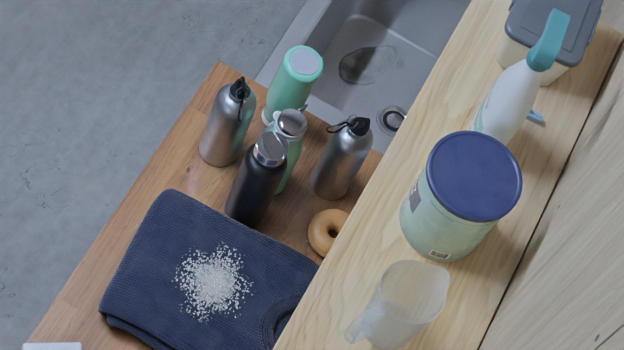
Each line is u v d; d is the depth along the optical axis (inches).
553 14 70.67
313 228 96.98
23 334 126.84
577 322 52.47
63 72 140.75
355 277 72.83
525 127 79.94
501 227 76.39
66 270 130.83
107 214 134.57
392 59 122.11
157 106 141.51
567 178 76.24
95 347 90.65
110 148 138.00
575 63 78.00
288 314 94.48
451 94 79.77
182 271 92.37
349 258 73.27
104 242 94.30
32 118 137.46
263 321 93.19
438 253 73.51
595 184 66.06
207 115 100.89
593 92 82.35
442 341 72.29
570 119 80.99
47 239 131.84
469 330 72.96
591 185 67.05
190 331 90.90
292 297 94.62
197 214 94.61
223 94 93.04
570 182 74.33
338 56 120.89
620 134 66.93
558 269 63.04
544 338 57.08
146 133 139.75
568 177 76.08
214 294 91.98
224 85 93.87
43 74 140.09
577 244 61.85
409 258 74.12
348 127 93.34
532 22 78.50
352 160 94.62
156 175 97.63
